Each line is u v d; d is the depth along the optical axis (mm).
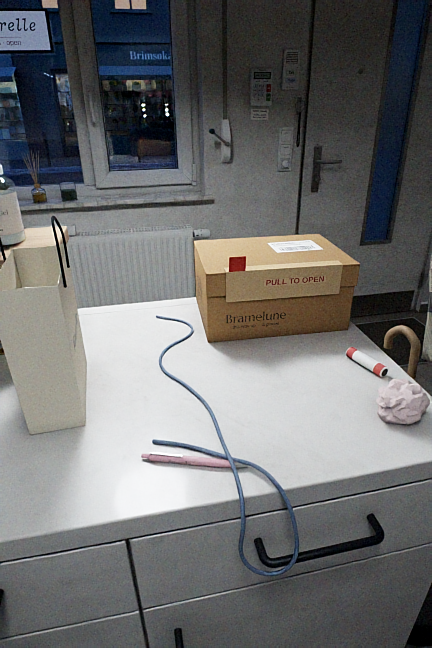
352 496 533
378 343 2585
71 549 471
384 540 596
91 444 565
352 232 2606
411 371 1026
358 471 518
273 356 760
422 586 690
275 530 530
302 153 2334
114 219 2238
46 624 522
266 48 2017
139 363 744
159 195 2270
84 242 2127
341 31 2076
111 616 545
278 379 696
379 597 674
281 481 506
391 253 2736
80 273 2197
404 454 542
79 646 559
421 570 663
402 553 625
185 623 587
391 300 2910
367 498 540
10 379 704
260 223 2421
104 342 812
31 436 580
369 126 2326
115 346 798
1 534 444
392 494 548
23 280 655
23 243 759
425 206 2631
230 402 643
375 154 2403
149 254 2232
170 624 580
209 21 1916
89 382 694
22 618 506
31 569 469
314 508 526
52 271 658
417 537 613
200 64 2022
